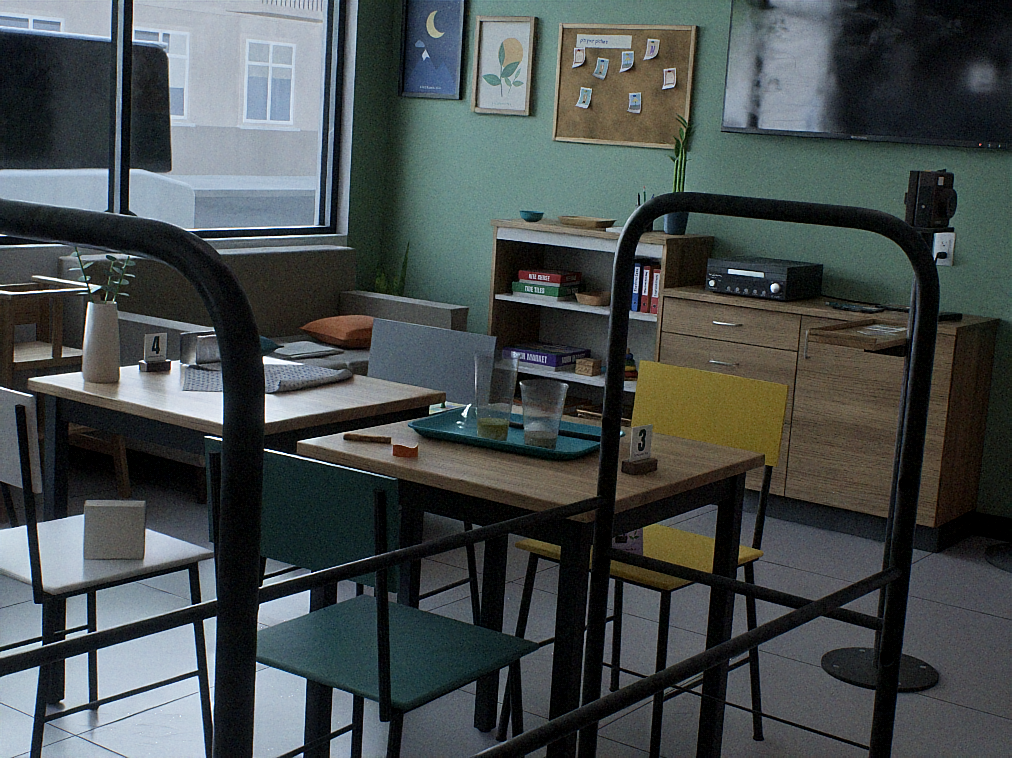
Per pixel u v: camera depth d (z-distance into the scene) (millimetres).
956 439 5177
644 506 2731
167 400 3180
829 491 5337
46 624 2848
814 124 5603
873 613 4489
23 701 3454
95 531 3009
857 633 4298
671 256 5729
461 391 3884
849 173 5622
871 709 3728
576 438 3041
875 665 3984
